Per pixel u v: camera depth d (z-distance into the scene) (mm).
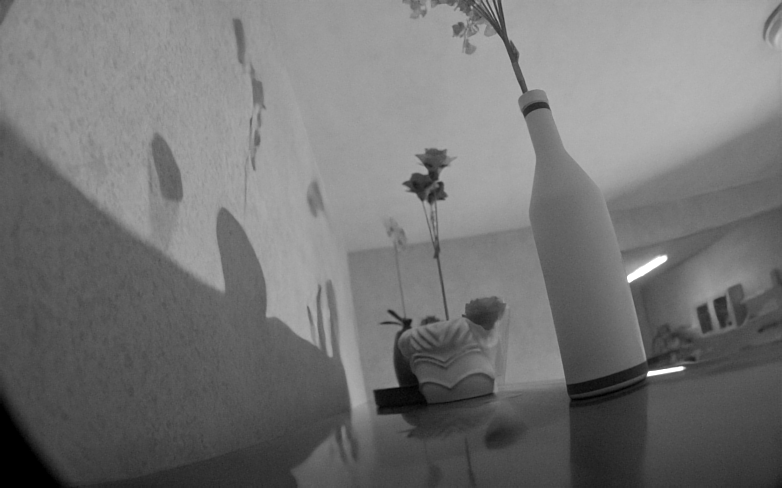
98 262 265
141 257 340
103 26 290
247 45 823
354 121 1575
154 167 393
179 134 468
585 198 371
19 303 159
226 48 679
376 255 2841
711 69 1594
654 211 3081
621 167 2359
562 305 349
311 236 1430
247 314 632
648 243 2958
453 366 719
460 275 2808
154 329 334
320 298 1411
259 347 655
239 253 650
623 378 298
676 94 1741
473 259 2862
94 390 212
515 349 2594
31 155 194
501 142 1883
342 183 1981
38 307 177
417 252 2866
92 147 276
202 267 489
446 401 706
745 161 2742
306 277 1219
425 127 1687
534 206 395
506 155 1997
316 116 1508
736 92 1797
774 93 1862
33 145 196
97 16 278
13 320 148
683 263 6524
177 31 466
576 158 2149
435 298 2730
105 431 205
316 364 1115
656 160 2366
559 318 351
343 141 1678
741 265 5032
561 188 380
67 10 230
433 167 894
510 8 1198
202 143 545
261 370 635
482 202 2447
